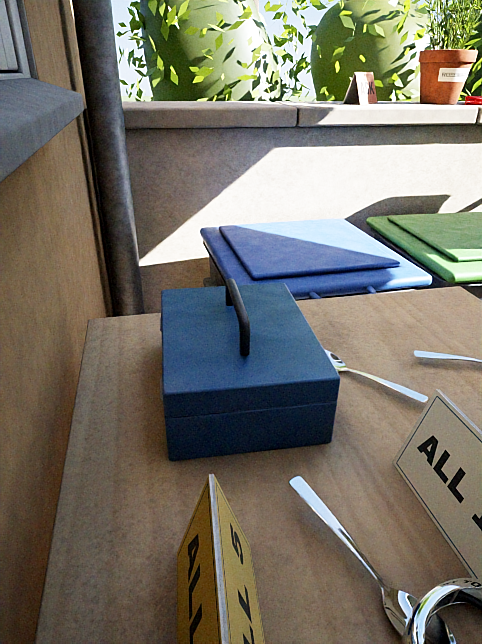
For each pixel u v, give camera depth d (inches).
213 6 82.62
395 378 19.95
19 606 12.81
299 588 11.78
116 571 12.12
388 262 36.55
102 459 15.60
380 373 20.26
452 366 20.82
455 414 13.50
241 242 40.37
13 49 19.96
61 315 22.45
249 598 10.58
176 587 11.77
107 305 45.46
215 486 10.98
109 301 47.96
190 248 48.92
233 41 84.21
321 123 44.62
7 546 12.33
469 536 12.36
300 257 37.27
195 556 10.72
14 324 14.81
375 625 11.01
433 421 14.24
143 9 84.71
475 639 10.76
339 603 11.46
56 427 19.20
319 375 15.06
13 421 13.80
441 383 19.66
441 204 52.92
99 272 41.12
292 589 11.76
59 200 24.87
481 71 97.81
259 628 10.57
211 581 9.20
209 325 17.93
